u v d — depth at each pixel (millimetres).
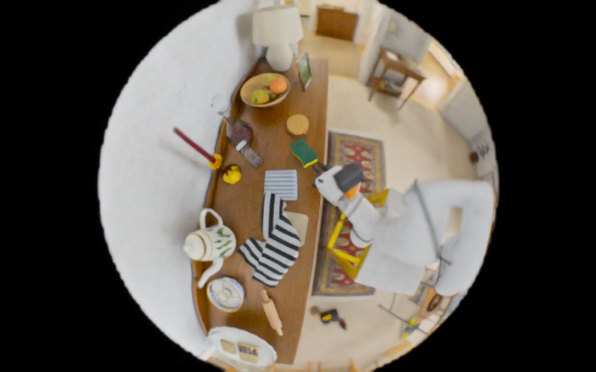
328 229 1379
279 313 481
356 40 2055
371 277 521
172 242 376
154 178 300
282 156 624
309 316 1183
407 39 830
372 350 981
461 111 1295
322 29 1991
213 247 380
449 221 1362
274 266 501
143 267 223
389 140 1596
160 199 329
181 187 423
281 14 358
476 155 1408
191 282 450
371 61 1386
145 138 244
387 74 1514
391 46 1061
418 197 196
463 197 140
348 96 1738
